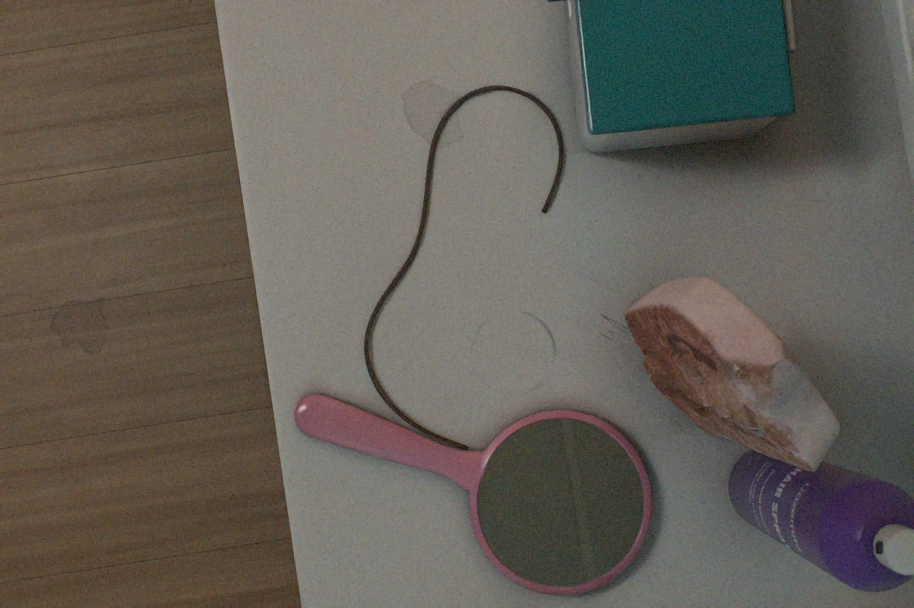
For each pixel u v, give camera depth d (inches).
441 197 26.86
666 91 23.93
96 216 57.81
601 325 26.68
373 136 26.94
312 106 26.99
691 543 26.40
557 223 26.81
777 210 26.79
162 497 57.06
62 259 57.71
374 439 26.13
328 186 26.89
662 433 26.54
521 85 26.98
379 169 26.90
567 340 26.66
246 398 57.29
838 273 26.70
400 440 26.13
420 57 27.03
